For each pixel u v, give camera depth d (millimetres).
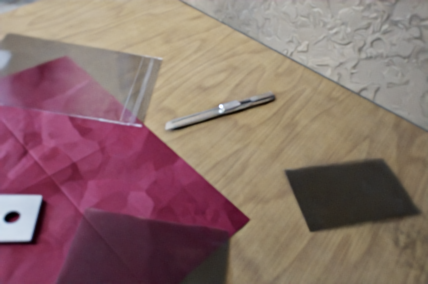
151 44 485
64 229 294
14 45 439
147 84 430
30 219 289
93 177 331
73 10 510
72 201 312
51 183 320
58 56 438
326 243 324
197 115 402
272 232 323
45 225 293
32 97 385
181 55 479
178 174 348
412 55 560
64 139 355
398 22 546
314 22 625
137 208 317
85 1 531
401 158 414
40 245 282
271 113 430
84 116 379
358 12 573
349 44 609
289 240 321
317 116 440
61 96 393
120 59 453
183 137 382
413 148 429
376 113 463
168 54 476
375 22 566
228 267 295
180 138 381
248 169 367
